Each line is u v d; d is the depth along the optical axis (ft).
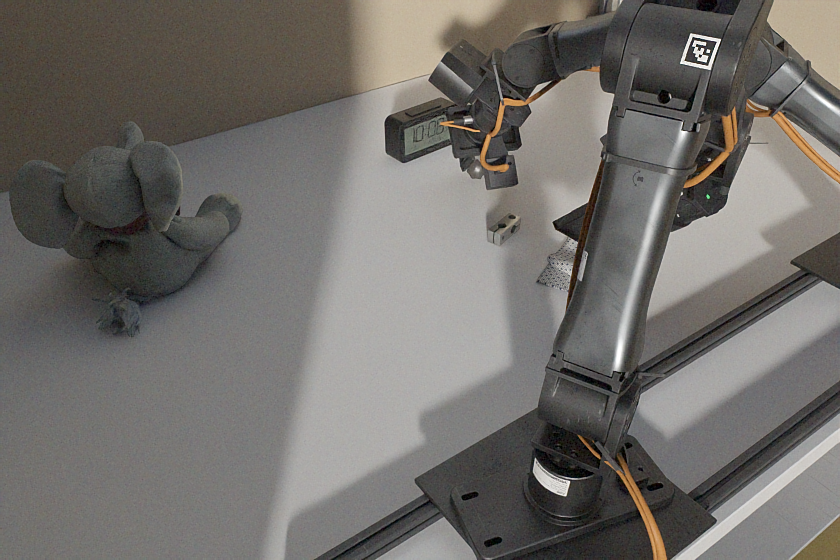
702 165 2.419
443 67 3.165
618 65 1.606
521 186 3.740
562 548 2.000
